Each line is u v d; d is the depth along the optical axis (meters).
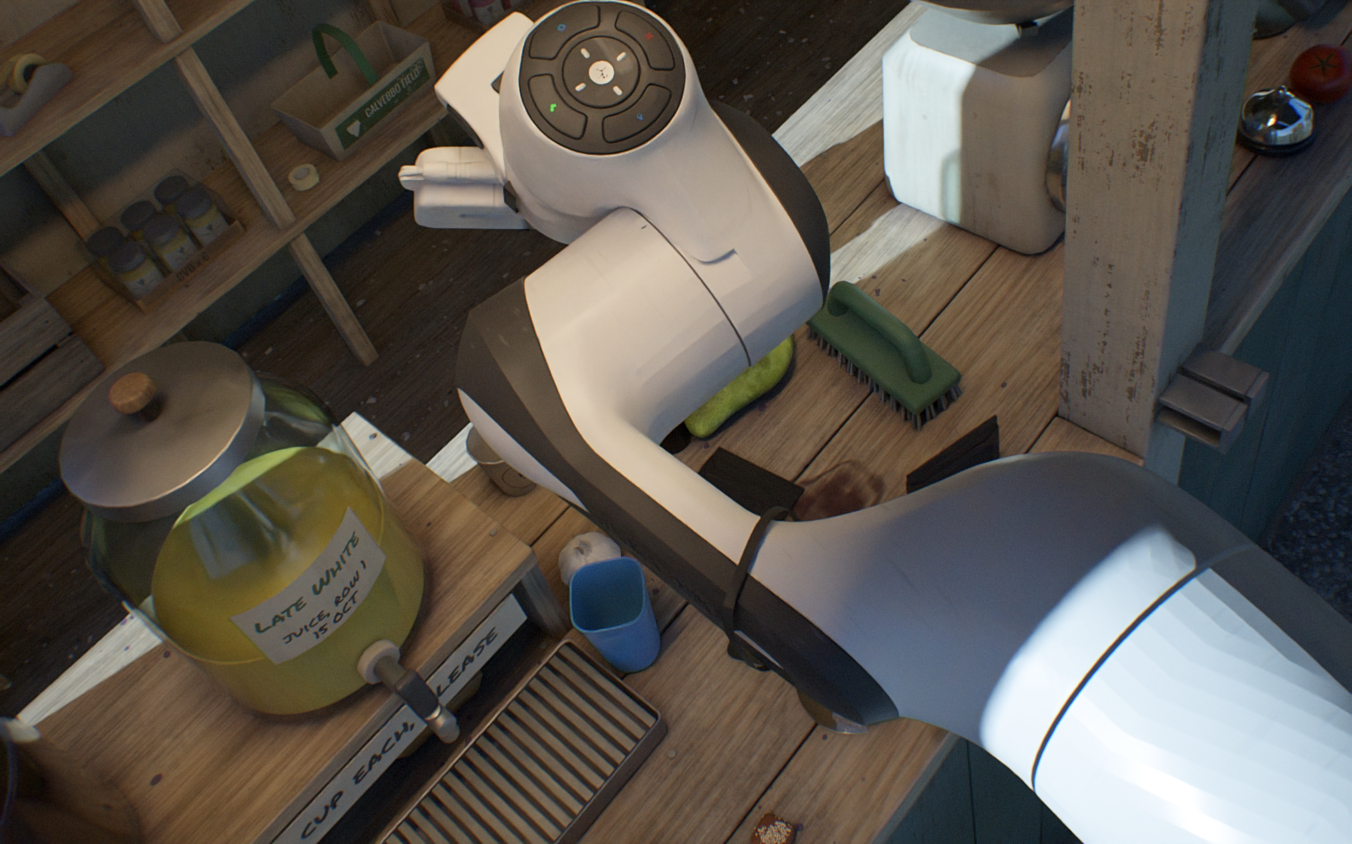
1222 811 0.341
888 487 1.147
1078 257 0.994
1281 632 0.360
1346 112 1.343
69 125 1.937
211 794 0.915
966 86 1.196
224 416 0.789
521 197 0.619
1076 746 0.371
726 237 0.527
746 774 0.997
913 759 0.978
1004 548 0.399
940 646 0.402
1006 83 1.170
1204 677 0.354
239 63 2.499
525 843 0.993
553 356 0.518
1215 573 0.375
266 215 2.334
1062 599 0.381
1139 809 0.357
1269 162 1.317
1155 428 1.096
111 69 1.993
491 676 1.100
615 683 1.059
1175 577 0.374
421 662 0.954
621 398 0.519
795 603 0.431
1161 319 0.976
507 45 0.656
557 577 1.154
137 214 2.284
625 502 0.479
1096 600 0.376
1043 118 1.164
